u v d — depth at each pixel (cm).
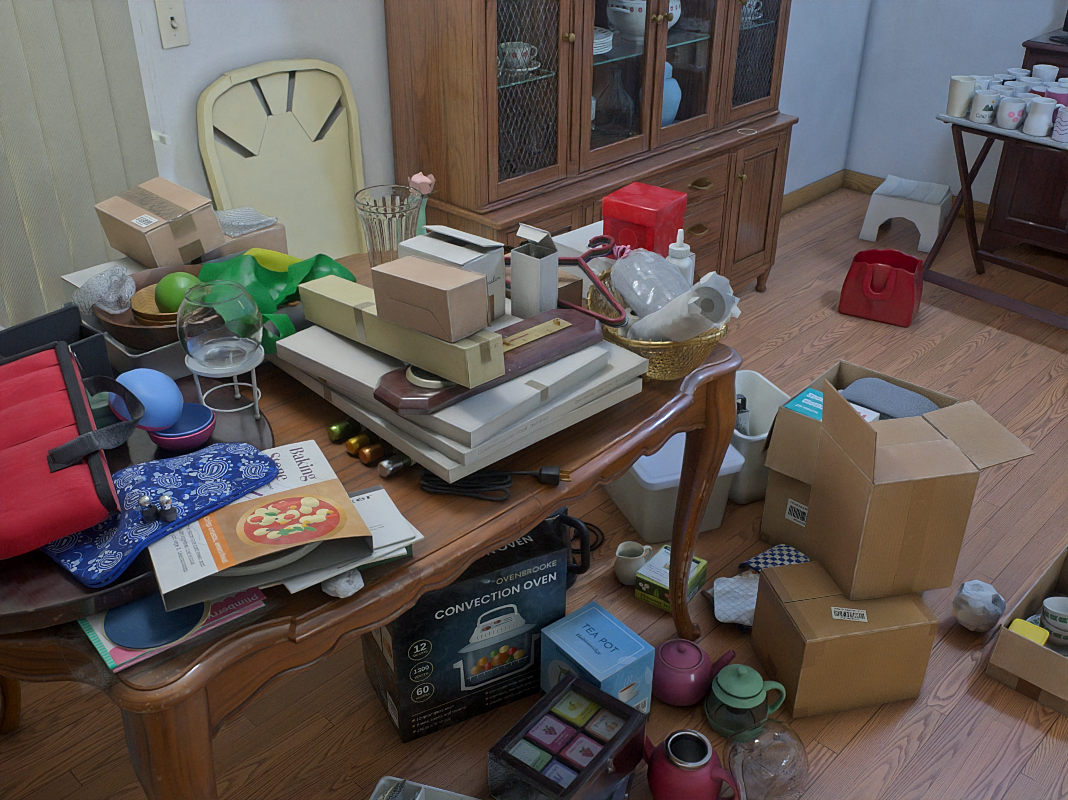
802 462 252.6
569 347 175.3
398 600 153.3
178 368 180.6
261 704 224.0
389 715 219.6
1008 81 370.7
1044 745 215.8
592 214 313.3
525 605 212.9
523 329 179.2
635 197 212.2
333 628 146.6
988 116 356.8
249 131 265.5
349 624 148.4
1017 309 374.9
